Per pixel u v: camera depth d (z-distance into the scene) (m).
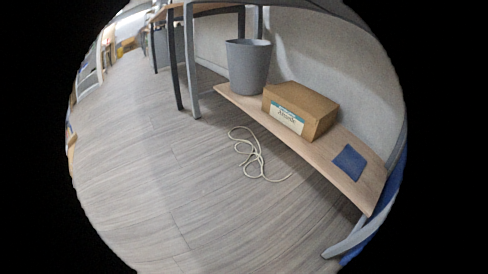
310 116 0.568
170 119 1.046
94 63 1.678
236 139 0.893
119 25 4.063
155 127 0.980
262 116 0.758
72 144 0.787
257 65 0.785
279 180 0.691
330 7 0.314
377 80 0.466
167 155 0.801
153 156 0.791
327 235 0.465
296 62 0.871
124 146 0.837
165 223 0.522
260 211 0.586
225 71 1.567
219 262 0.417
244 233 0.514
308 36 0.708
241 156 0.809
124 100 1.318
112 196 0.564
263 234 0.509
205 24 1.542
